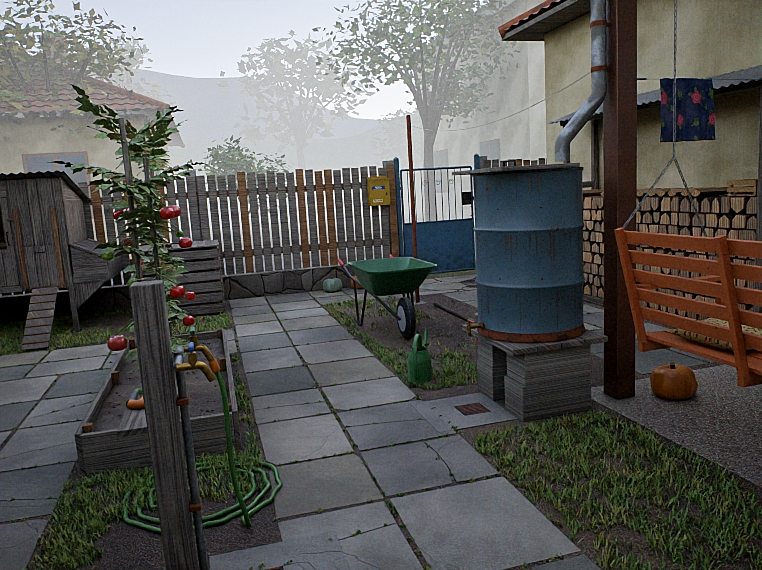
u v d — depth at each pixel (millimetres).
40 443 3137
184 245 3390
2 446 3131
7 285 5654
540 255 2959
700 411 3053
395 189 7626
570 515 2187
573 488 2327
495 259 3060
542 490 2338
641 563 1862
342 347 4719
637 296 2791
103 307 6865
